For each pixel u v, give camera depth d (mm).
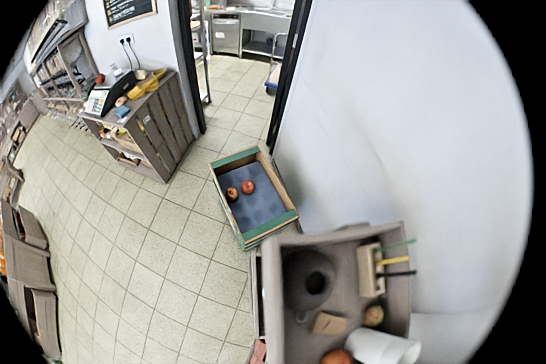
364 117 505
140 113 825
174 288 1059
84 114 758
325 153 799
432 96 237
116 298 905
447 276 228
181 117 1287
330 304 299
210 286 1106
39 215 951
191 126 1498
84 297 791
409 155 369
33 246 554
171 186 1421
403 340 135
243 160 1052
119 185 1360
